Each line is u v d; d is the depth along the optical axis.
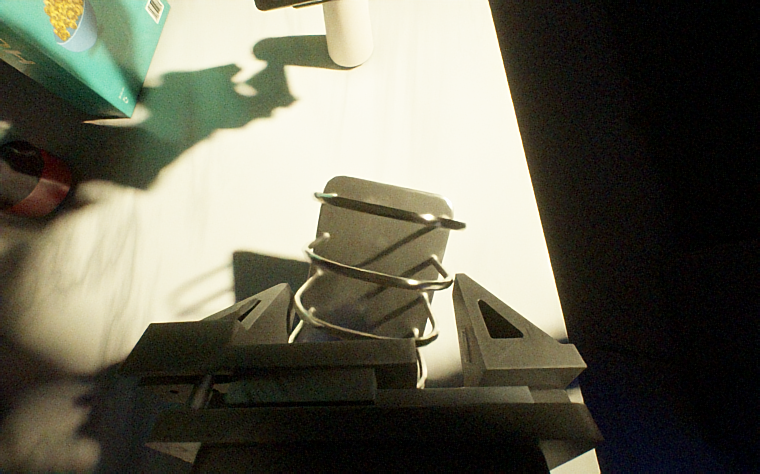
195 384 0.079
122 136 0.342
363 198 0.173
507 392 0.071
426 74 0.331
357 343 0.077
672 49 1.065
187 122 0.340
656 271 1.115
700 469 0.959
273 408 0.067
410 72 0.333
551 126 1.290
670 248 1.131
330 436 0.062
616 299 1.102
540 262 0.273
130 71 0.339
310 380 0.074
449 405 0.063
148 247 0.306
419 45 0.341
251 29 0.366
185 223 0.309
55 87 0.305
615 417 1.012
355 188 0.172
